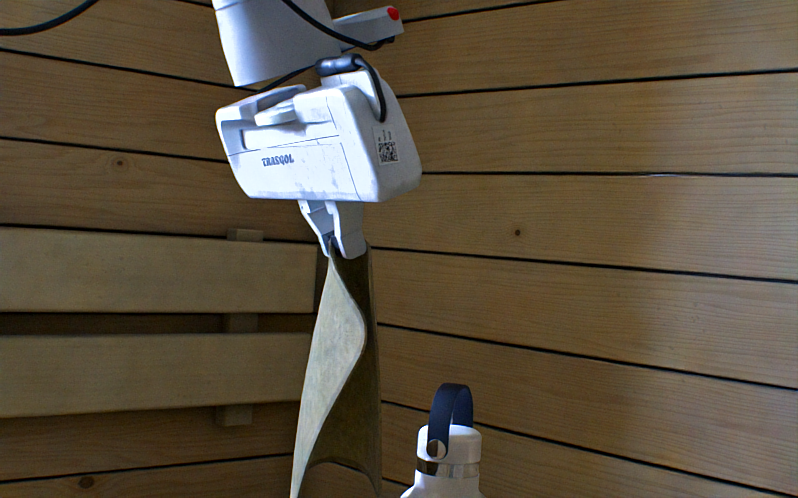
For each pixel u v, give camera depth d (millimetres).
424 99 1244
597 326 1047
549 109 1104
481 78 1178
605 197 1046
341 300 702
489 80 1169
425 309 1229
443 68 1223
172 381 1199
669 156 993
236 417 1287
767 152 918
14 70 1098
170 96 1226
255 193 788
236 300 1251
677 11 991
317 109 664
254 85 1303
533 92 1121
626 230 1026
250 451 1331
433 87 1234
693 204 972
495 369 1145
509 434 1127
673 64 993
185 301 1205
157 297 1180
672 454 977
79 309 1118
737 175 949
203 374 1226
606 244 1043
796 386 889
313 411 711
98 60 1162
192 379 1217
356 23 705
